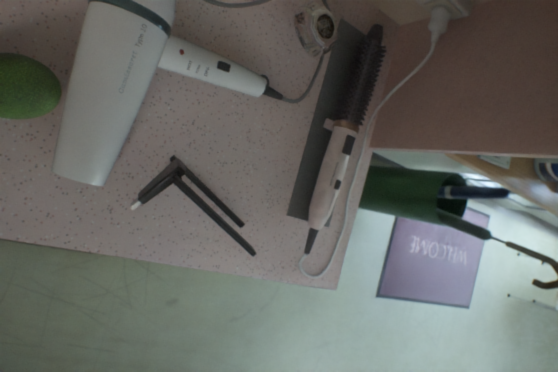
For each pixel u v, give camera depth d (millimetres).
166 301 1381
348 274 1866
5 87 325
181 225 483
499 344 2753
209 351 1494
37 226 399
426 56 551
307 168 578
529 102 462
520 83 477
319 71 578
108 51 356
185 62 419
